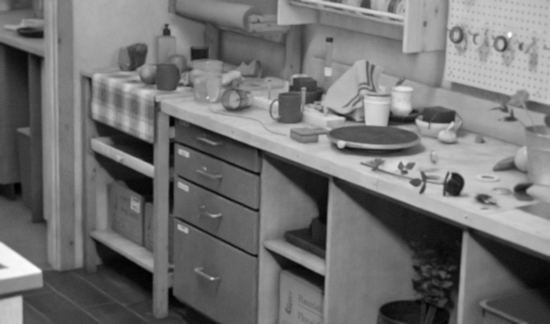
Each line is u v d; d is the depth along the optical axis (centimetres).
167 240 489.0
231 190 440.6
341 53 486.0
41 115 608.0
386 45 462.3
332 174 379.3
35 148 610.0
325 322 401.2
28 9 721.2
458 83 431.7
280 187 431.5
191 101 465.0
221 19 508.9
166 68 480.0
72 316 495.2
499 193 346.5
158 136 477.1
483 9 412.2
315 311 420.4
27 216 628.8
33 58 599.4
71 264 549.2
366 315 409.4
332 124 424.8
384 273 409.9
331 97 442.3
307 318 424.9
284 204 434.1
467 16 419.0
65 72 528.1
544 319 358.1
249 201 431.3
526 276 356.4
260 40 533.0
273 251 435.7
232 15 501.3
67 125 533.9
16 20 673.2
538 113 398.4
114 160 551.8
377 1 437.2
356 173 369.2
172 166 488.7
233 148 436.4
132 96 488.2
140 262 503.9
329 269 396.5
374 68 439.4
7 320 280.7
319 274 433.5
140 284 534.1
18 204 649.7
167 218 486.9
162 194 483.3
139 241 523.0
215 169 448.3
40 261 560.5
